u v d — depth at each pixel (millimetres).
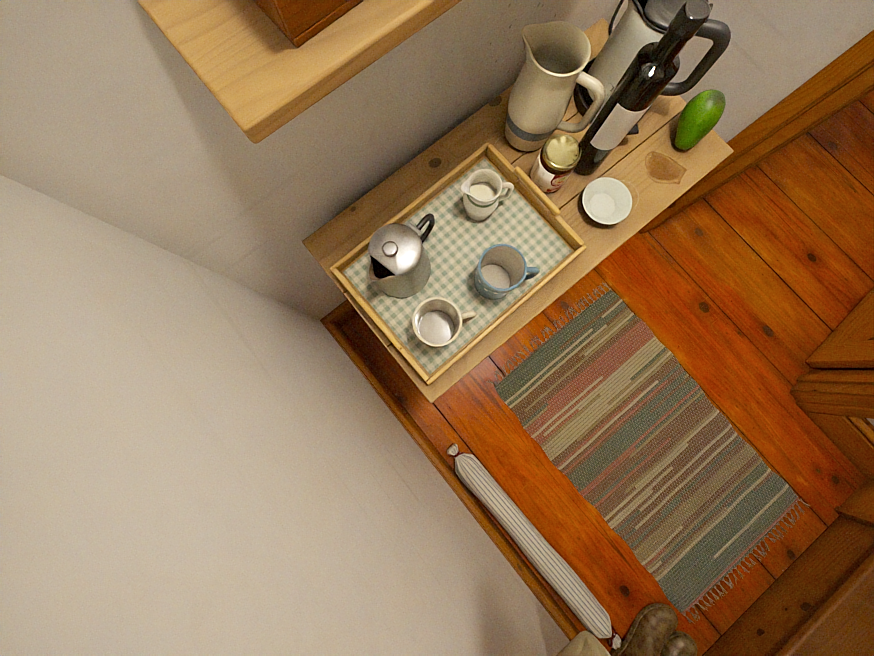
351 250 656
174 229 475
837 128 1491
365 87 495
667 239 1411
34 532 158
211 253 561
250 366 465
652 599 1229
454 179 673
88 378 237
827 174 1462
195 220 486
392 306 636
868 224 1435
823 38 702
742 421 1318
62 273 286
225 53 250
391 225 542
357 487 491
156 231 458
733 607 1230
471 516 1078
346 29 254
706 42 853
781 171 1460
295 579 272
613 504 1264
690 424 1308
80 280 299
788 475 1294
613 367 1332
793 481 1292
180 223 473
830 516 1278
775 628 1138
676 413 1312
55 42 265
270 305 767
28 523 158
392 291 605
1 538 148
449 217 662
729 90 878
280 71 249
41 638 138
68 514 174
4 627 132
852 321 1331
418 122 645
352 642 278
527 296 620
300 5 230
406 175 679
